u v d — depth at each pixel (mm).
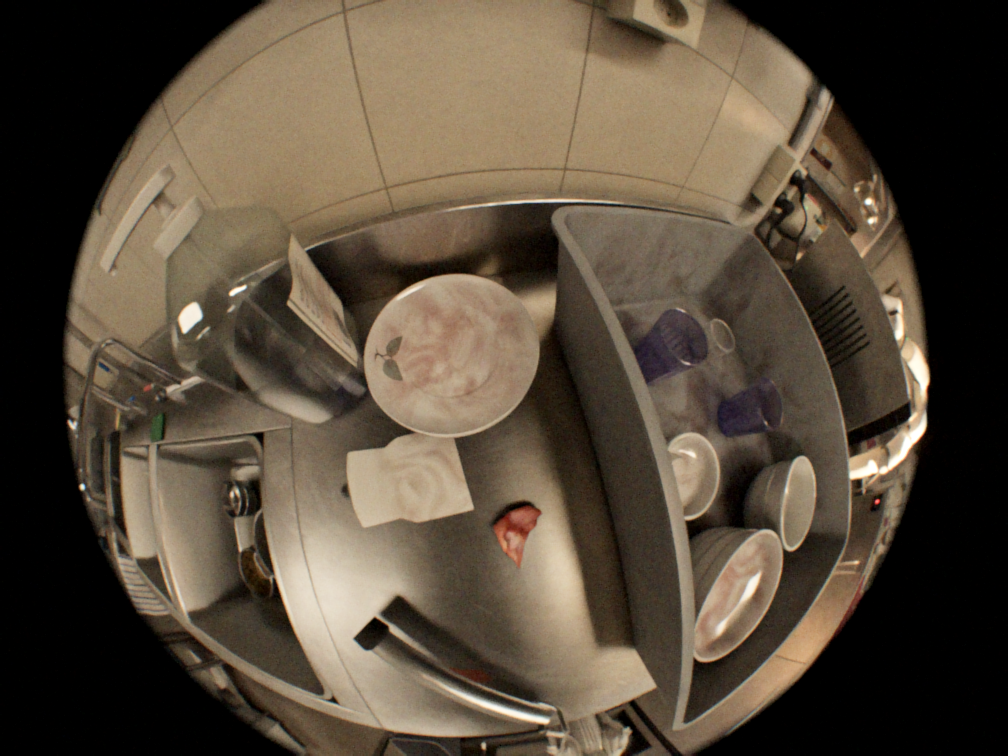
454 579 208
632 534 177
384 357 276
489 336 295
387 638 145
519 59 111
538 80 132
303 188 175
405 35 73
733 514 217
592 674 147
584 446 265
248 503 395
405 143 174
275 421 265
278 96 76
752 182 209
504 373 274
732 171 202
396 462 253
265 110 80
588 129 183
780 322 220
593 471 255
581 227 211
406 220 237
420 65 104
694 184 241
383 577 204
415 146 179
